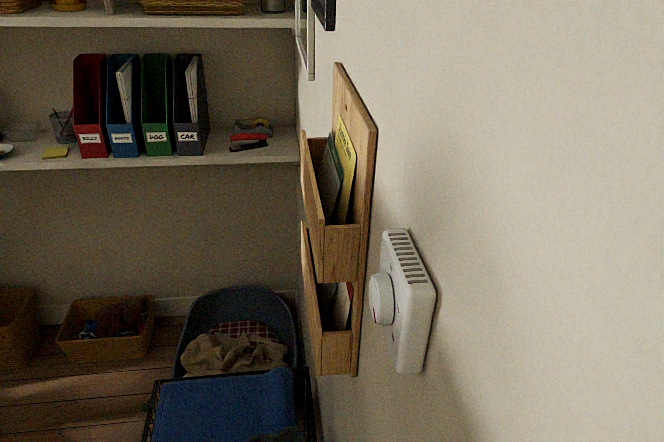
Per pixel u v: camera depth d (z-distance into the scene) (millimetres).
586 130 180
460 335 314
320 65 1018
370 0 525
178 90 1759
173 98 1684
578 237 188
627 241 162
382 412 565
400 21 416
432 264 362
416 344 374
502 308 254
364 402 683
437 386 364
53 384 2107
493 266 262
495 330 263
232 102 1936
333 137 783
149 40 1771
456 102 302
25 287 2280
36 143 1791
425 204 372
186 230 2230
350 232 583
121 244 2223
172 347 2305
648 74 150
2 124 1862
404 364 385
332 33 822
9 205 2046
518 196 232
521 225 231
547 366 214
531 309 225
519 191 231
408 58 398
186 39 1786
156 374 2169
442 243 339
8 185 1998
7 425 1935
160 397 1428
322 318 799
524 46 220
